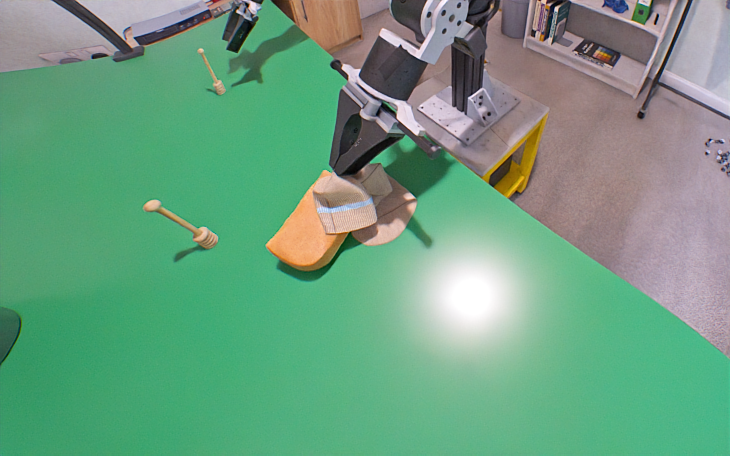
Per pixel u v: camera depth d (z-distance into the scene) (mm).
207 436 198
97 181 365
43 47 1101
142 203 338
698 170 1225
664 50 1664
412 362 230
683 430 201
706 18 1394
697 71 1562
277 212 353
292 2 1570
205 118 480
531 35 1982
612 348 235
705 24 1412
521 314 270
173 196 349
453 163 431
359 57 1935
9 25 1047
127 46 643
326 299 273
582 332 249
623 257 947
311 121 488
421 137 268
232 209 346
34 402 224
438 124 836
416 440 191
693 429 202
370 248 328
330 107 516
